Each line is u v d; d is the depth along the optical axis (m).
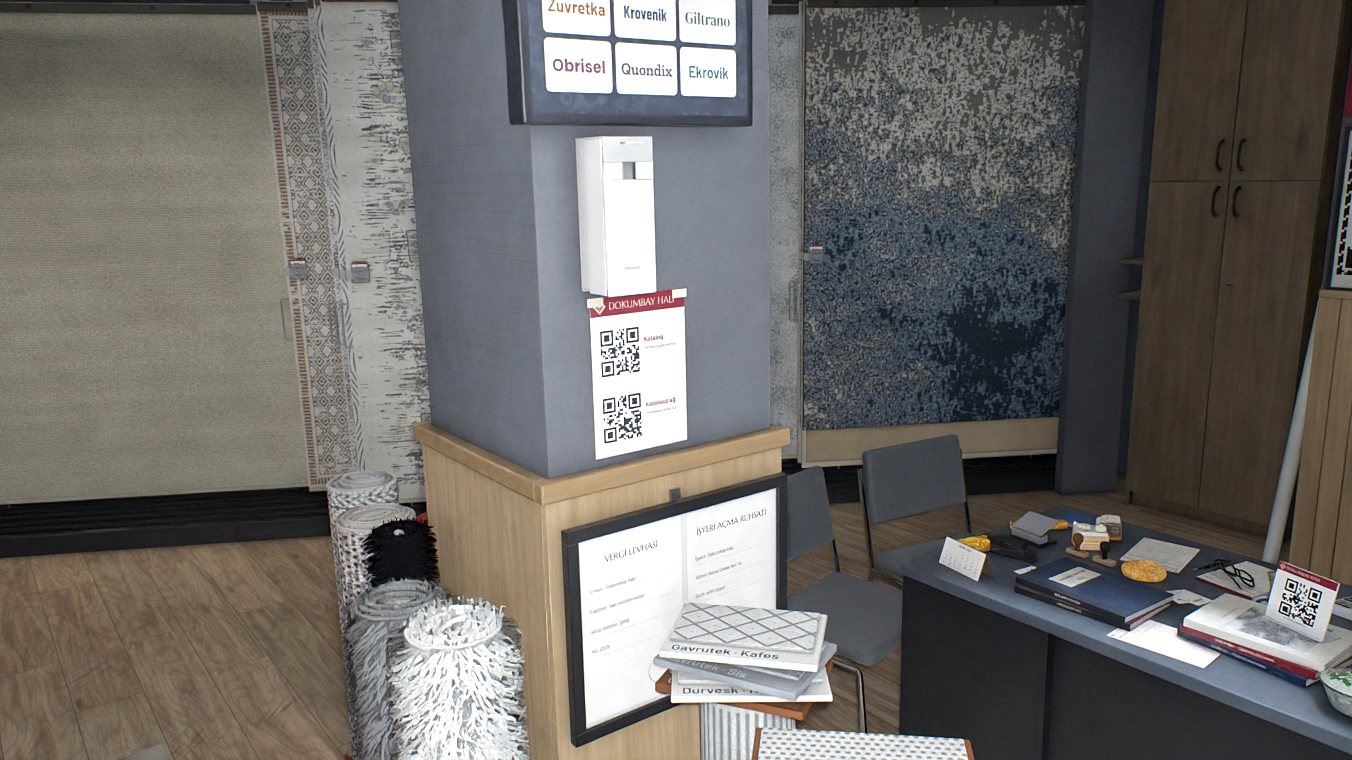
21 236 5.099
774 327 5.685
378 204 4.896
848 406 5.632
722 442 1.782
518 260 1.571
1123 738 2.310
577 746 1.659
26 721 3.475
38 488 5.369
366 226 4.910
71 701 3.598
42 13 4.904
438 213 1.790
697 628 1.627
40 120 4.999
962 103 5.354
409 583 1.664
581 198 1.539
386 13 4.722
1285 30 4.445
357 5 4.700
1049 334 5.691
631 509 1.689
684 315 1.711
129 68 4.999
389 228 4.926
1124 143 5.166
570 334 1.579
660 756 1.819
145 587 4.575
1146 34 5.062
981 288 5.585
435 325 1.876
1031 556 2.727
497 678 1.421
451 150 1.708
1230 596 2.372
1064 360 5.432
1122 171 5.197
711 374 1.768
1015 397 5.747
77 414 5.312
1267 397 4.721
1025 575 2.562
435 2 1.673
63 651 3.979
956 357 5.651
